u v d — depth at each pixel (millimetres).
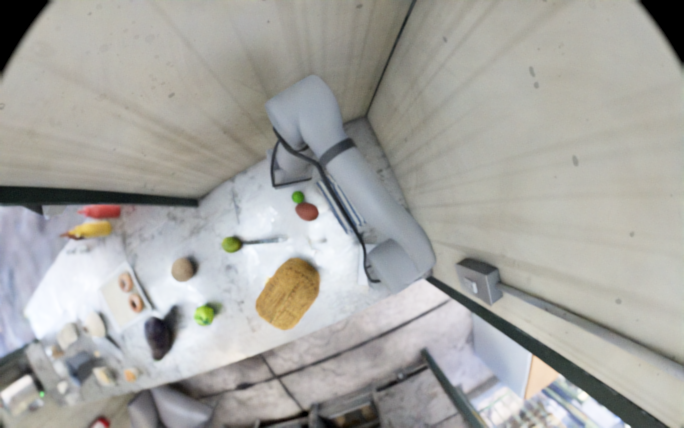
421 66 297
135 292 678
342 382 1848
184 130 304
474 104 247
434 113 347
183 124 287
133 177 319
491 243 368
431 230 626
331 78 375
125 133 210
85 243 621
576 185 156
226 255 696
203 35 152
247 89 298
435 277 762
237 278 711
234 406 1822
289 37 222
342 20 220
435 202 524
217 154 463
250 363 1750
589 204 147
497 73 180
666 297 69
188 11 112
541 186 207
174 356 738
